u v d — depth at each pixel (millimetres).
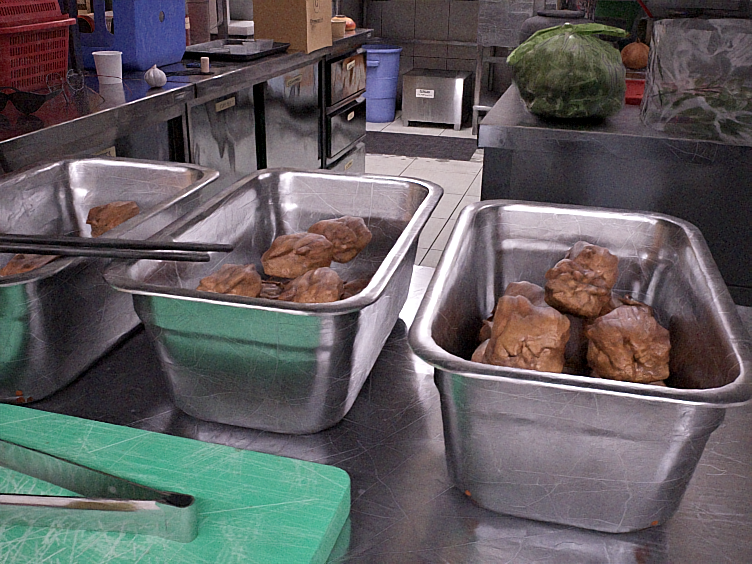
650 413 338
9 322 442
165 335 436
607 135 1264
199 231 525
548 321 386
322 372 427
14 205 607
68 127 1500
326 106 3051
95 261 490
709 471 438
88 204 669
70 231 666
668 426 339
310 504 375
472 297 514
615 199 1331
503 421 359
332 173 631
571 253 509
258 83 2492
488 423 362
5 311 436
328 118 3067
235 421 459
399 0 5566
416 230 505
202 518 365
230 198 572
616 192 1326
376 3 5619
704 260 467
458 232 504
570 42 1299
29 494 348
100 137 1649
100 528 350
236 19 3121
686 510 407
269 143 2586
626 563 371
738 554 378
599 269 498
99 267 495
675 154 1245
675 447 346
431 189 594
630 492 363
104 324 520
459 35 5543
